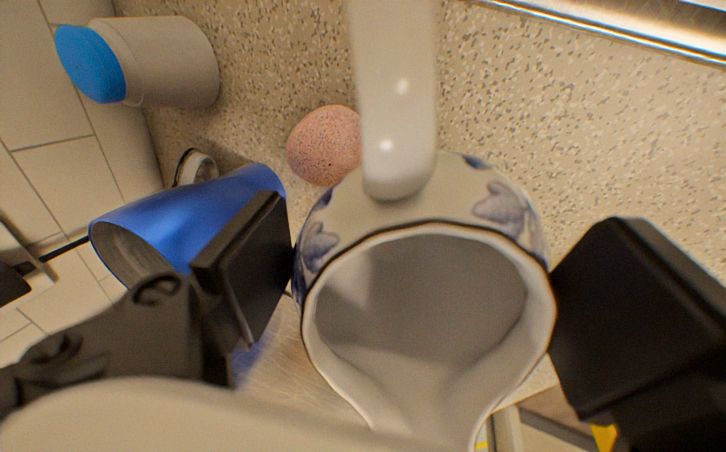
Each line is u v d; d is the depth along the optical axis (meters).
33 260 0.240
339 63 0.197
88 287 0.307
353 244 0.054
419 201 0.057
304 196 0.284
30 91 0.201
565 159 0.188
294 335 0.347
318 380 0.311
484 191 0.057
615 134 0.171
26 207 0.226
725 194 0.171
